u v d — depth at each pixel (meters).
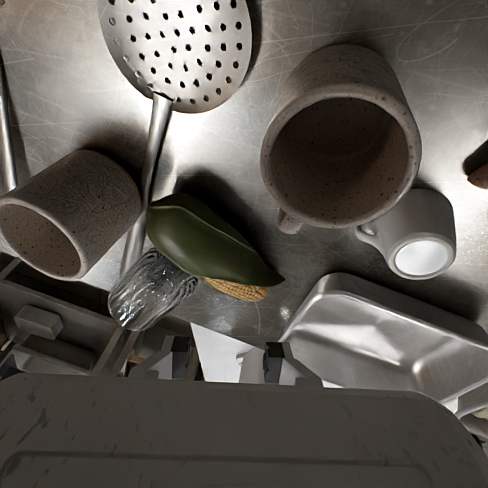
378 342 0.414
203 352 0.789
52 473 0.109
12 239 0.285
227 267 0.299
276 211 0.314
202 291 0.415
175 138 0.284
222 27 0.223
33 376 0.143
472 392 0.403
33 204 0.240
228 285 0.310
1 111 0.289
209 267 0.295
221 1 0.207
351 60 0.184
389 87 0.164
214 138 0.277
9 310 1.975
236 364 0.797
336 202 0.220
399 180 0.186
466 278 0.323
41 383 0.140
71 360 2.042
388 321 0.385
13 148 0.324
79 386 0.140
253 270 0.314
